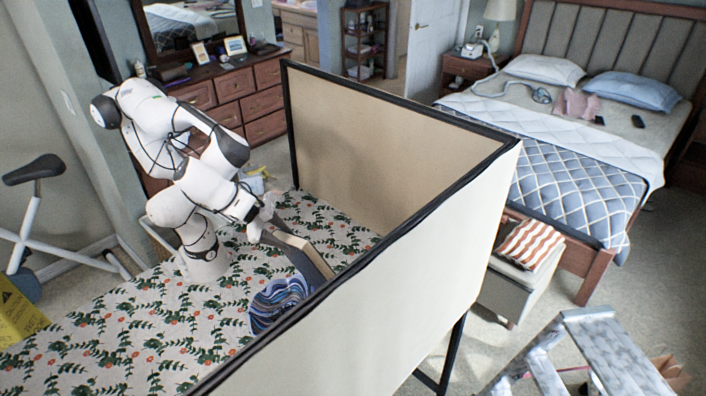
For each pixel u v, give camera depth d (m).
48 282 2.650
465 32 4.398
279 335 0.602
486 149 1.131
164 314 1.363
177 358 1.234
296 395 0.705
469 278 1.240
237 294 1.426
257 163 3.774
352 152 1.548
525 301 2.083
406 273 0.836
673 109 3.104
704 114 3.036
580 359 2.167
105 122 1.153
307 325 0.627
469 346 2.237
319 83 1.497
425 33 4.033
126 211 2.263
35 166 2.076
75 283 2.640
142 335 1.300
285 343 0.605
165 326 1.325
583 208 2.208
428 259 0.902
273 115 3.882
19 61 2.105
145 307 1.387
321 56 5.018
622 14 3.302
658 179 2.554
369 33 4.816
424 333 1.134
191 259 1.426
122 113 1.160
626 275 2.628
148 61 3.316
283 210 1.798
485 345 2.241
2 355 1.250
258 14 3.873
